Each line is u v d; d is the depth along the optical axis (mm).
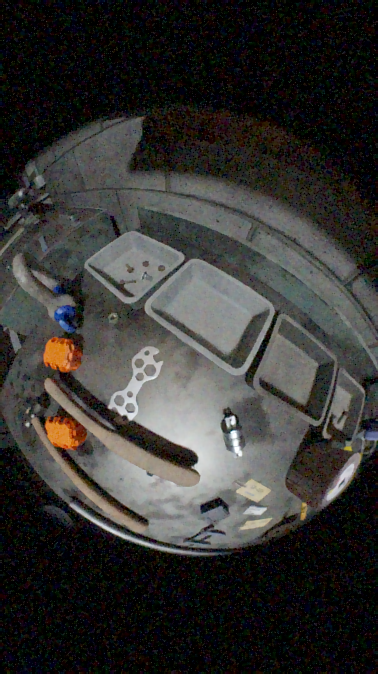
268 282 250
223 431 158
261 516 92
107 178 224
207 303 233
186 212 245
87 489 104
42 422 148
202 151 110
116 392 183
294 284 210
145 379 192
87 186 269
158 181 198
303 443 151
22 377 178
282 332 207
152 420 174
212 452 158
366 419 124
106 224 333
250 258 234
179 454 157
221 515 97
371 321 125
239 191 152
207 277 229
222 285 221
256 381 152
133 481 136
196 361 205
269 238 193
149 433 167
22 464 513
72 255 307
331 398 141
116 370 197
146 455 129
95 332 217
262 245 213
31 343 205
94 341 212
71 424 138
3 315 189
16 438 123
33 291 125
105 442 131
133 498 121
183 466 129
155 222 289
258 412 178
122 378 194
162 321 177
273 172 94
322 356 177
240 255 243
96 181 241
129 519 87
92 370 195
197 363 204
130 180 215
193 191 192
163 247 226
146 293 195
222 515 97
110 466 143
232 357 202
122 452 128
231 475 142
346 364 198
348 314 168
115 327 221
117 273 255
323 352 170
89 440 156
